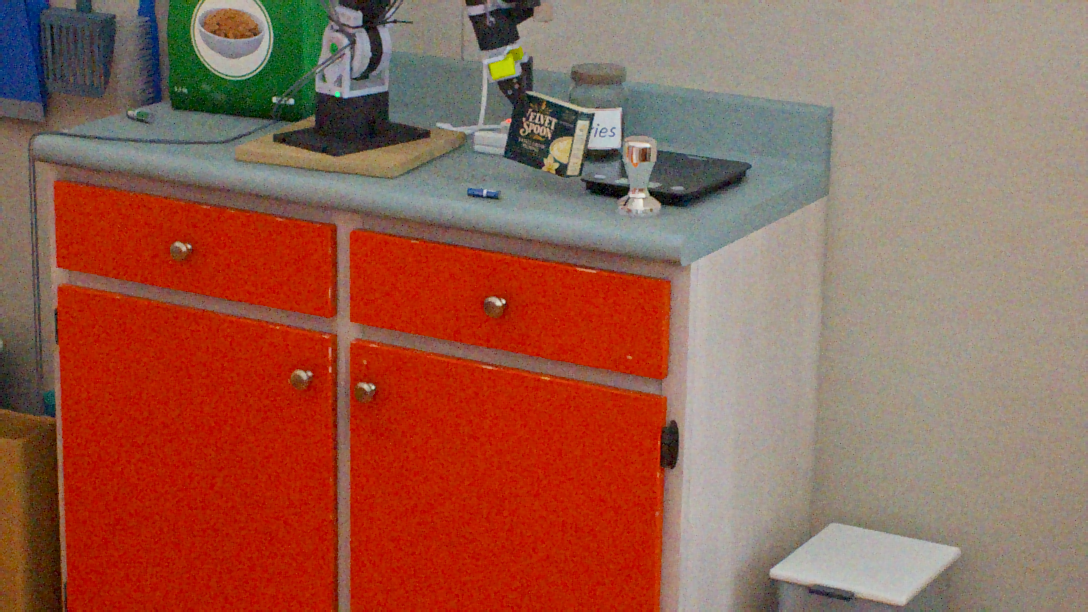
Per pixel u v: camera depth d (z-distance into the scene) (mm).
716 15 3593
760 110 3574
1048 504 3524
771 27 3557
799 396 3593
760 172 3535
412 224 3409
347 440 3543
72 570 3820
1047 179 3416
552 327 3318
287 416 3559
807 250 3538
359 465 3519
